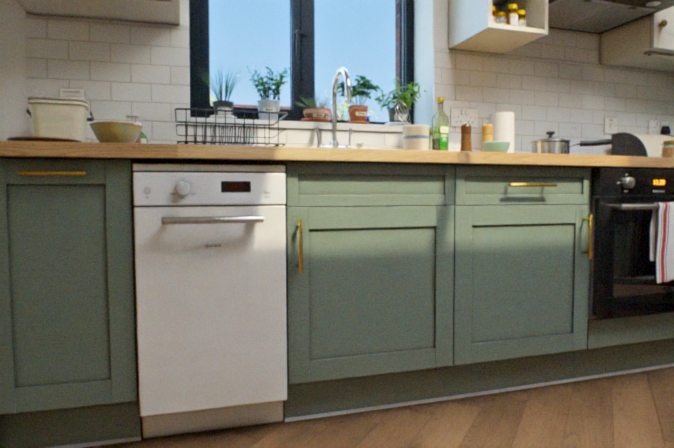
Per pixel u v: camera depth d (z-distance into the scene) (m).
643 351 2.126
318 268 1.628
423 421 1.675
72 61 1.896
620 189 1.912
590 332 1.954
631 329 2.016
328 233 1.632
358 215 1.651
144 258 1.451
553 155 1.816
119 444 1.516
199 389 1.514
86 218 1.422
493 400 1.842
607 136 2.648
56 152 1.348
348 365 1.665
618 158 1.905
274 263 1.563
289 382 1.609
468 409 1.766
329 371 1.647
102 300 1.444
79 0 1.735
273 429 1.622
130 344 1.464
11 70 1.845
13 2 1.835
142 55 1.967
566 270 1.916
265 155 1.514
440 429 1.615
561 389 1.938
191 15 2.211
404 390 1.802
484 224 1.791
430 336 1.758
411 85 2.436
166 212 1.463
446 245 1.750
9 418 1.436
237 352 1.542
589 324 1.951
